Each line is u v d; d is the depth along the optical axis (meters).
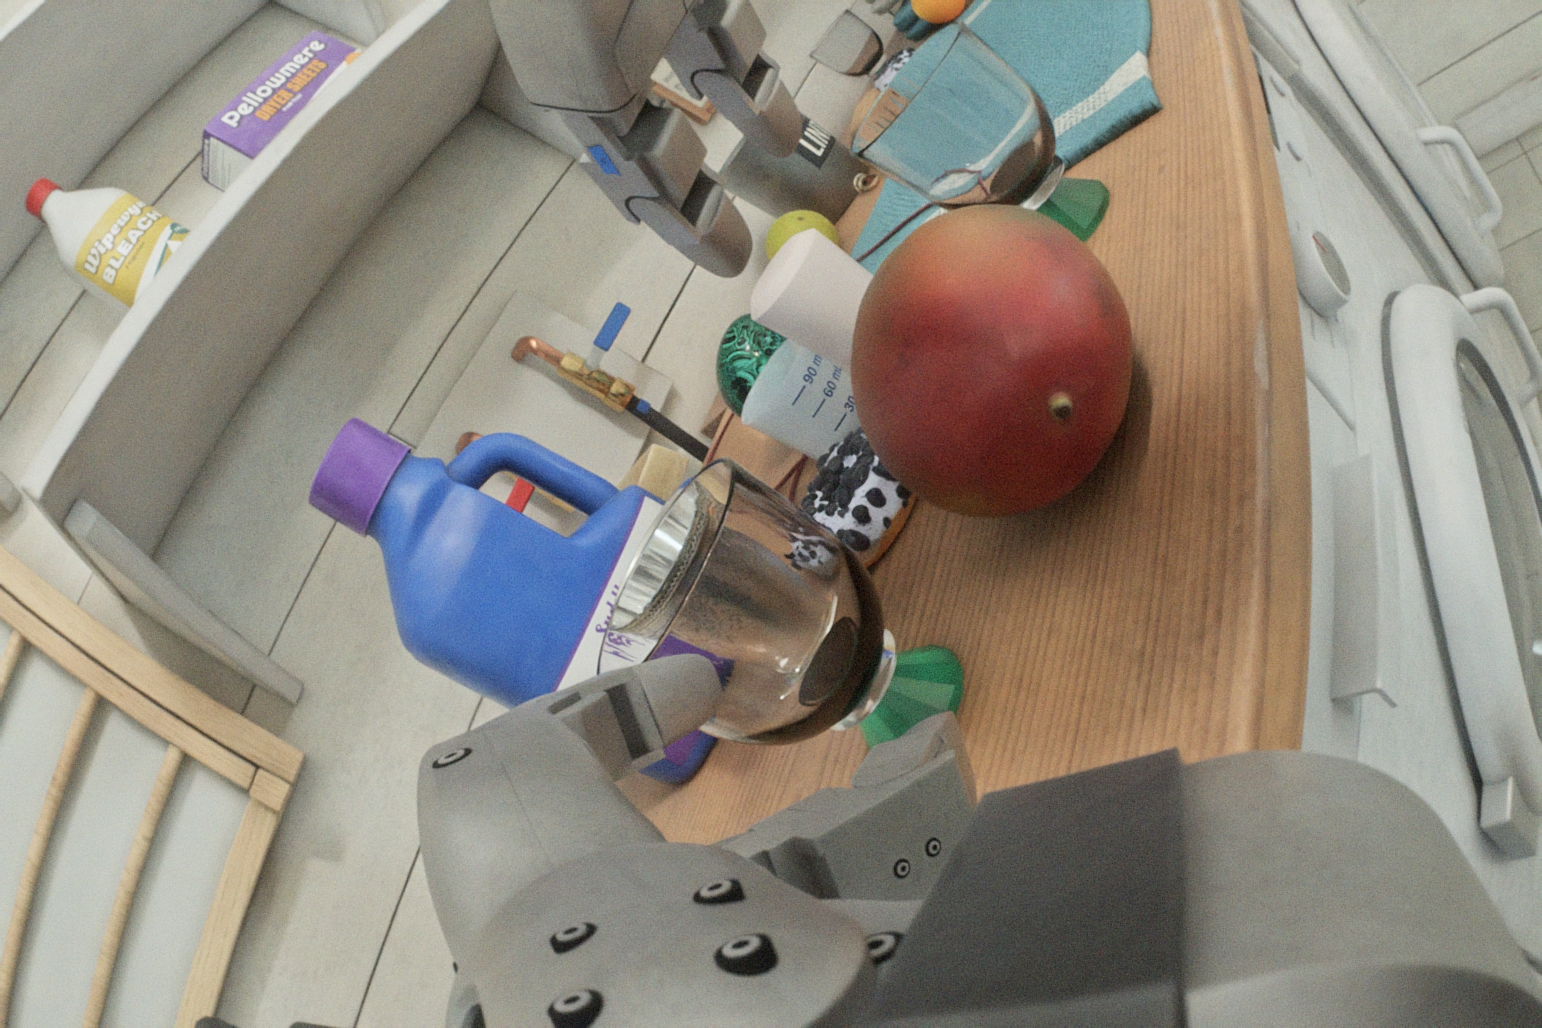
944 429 0.276
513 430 0.847
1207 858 0.054
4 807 0.491
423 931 0.686
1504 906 0.433
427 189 0.885
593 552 0.477
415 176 0.881
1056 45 0.580
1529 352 0.560
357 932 0.654
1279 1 0.655
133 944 0.526
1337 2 0.693
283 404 0.750
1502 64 0.932
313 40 0.635
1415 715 0.373
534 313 0.891
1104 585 0.281
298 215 0.603
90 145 0.635
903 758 0.167
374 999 0.641
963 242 0.286
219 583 0.678
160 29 0.629
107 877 0.533
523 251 0.928
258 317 0.647
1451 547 0.404
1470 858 0.395
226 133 0.568
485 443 0.492
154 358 0.467
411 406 0.820
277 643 0.694
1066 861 0.059
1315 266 0.397
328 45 0.642
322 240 0.705
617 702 0.234
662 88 1.076
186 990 0.518
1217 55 0.368
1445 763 0.389
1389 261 0.577
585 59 0.198
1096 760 0.244
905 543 0.422
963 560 0.368
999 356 0.262
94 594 0.607
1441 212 0.685
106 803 0.554
